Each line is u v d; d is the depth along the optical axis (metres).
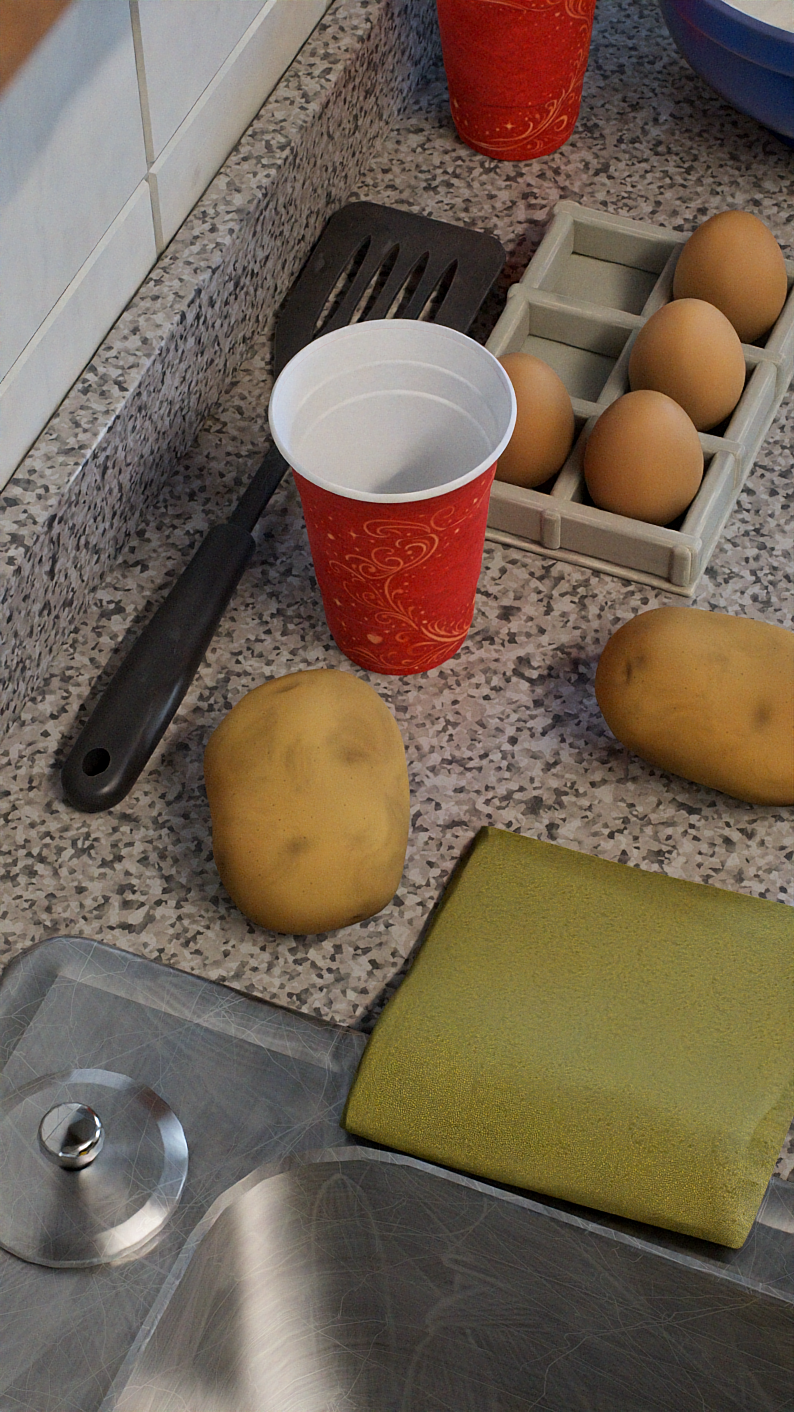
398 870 0.990
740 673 0.999
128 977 0.986
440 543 1.005
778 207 1.210
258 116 1.151
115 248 1.071
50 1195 0.930
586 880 1.003
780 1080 0.950
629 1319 0.955
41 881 1.015
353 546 1.005
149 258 1.102
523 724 1.052
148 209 1.088
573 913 0.995
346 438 1.044
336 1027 0.974
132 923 1.004
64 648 1.077
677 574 1.077
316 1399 1.042
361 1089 0.945
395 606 1.028
